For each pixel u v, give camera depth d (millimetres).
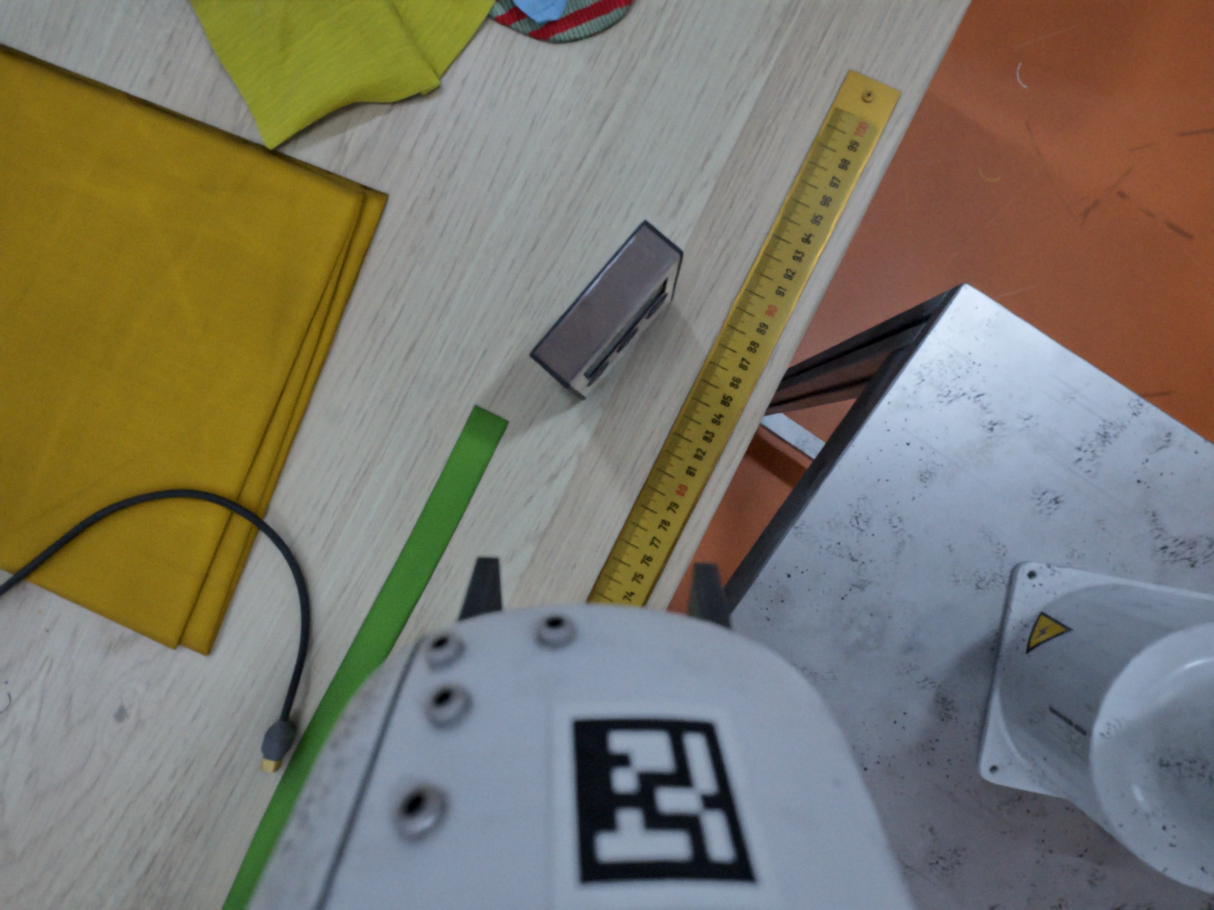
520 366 302
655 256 221
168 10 313
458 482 304
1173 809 255
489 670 70
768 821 57
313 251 303
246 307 305
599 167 299
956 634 344
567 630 72
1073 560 340
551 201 301
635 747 60
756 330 293
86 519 307
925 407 345
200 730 313
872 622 347
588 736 61
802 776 64
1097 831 339
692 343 297
